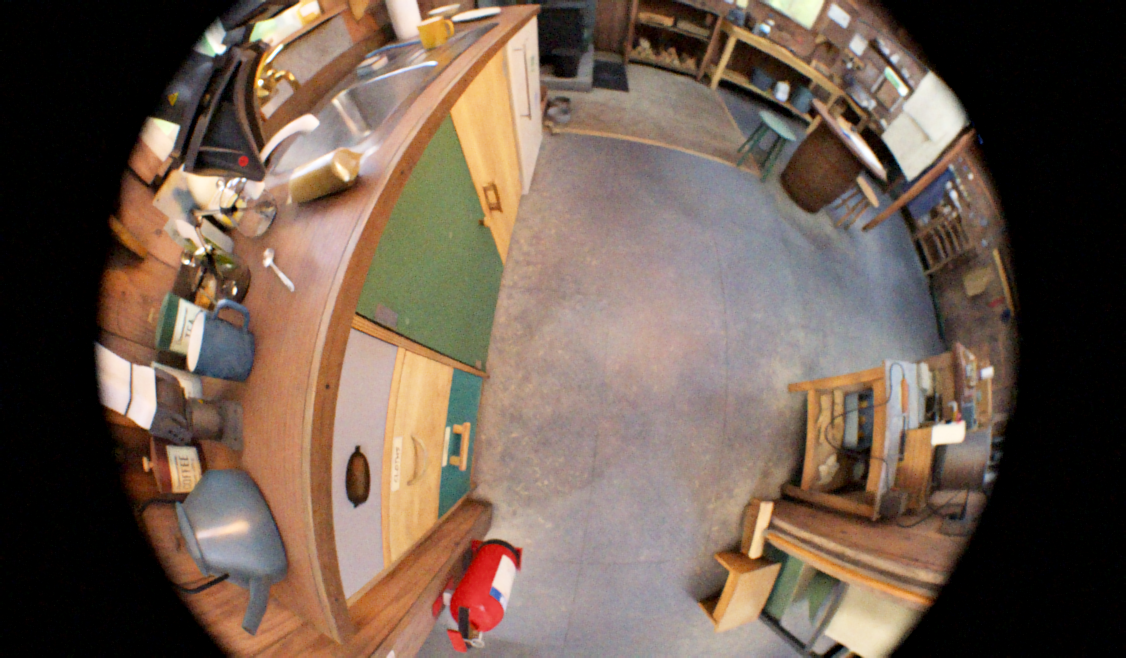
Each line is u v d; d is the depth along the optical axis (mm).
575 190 1355
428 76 359
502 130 770
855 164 798
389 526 369
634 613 797
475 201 688
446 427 670
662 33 1619
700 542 897
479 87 507
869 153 715
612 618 793
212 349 137
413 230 422
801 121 1917
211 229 194
